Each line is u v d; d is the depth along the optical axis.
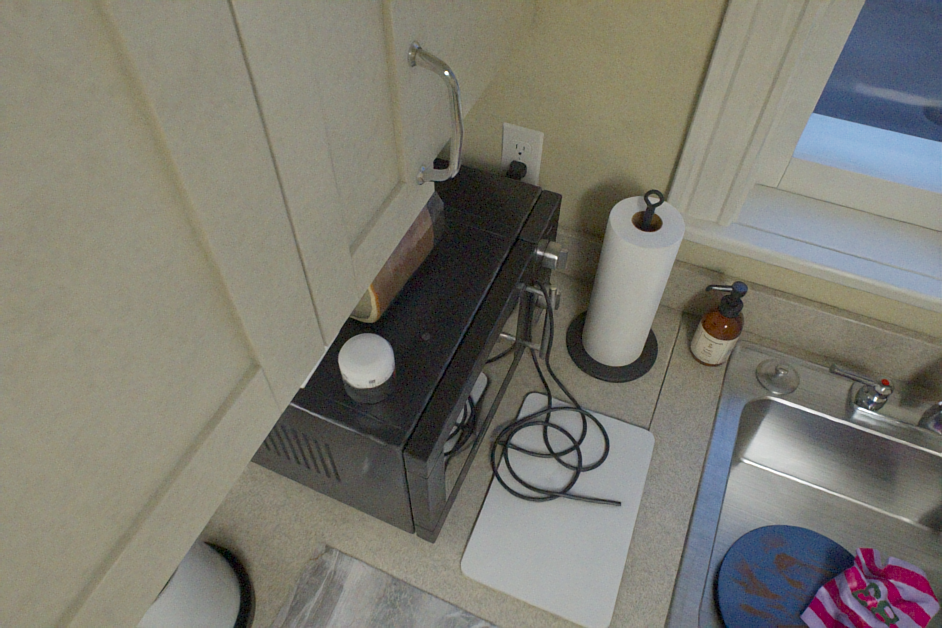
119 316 0.357
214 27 0.343
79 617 0.393
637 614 0.886
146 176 0.343
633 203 0.950
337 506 0.982
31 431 0.327
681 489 0.992
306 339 0.548
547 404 1.071
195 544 0.785
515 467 1.005
